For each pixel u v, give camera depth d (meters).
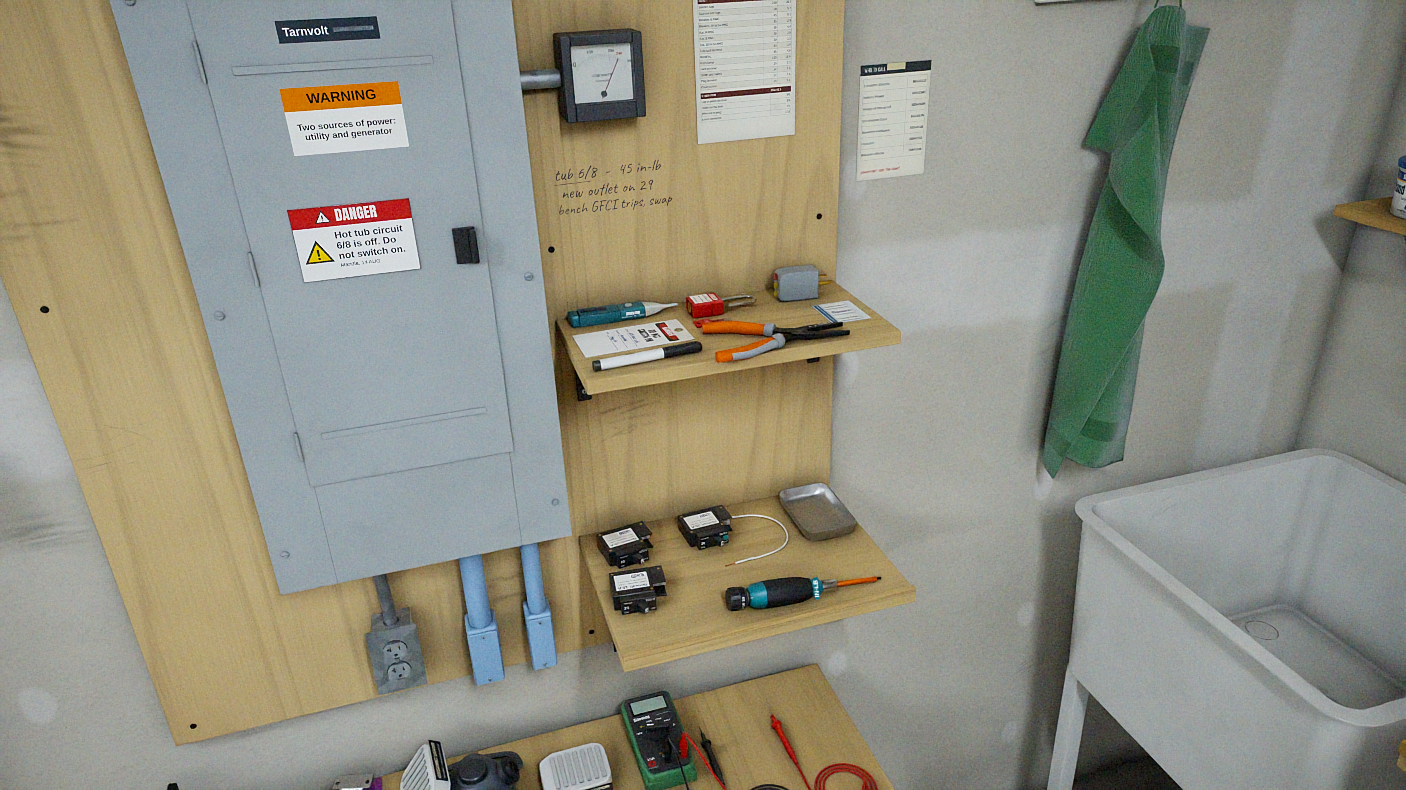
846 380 1.551
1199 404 1.819
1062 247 1.573
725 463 1.524
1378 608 1.717
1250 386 1.840
